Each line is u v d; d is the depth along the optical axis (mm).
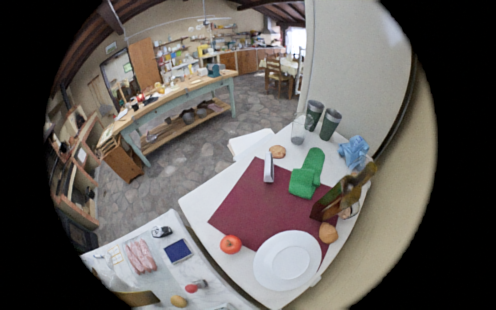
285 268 207
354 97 431
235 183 440
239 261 253
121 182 1344
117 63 2990
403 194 117
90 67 1058
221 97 2843
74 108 866
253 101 2588
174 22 2132
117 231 782
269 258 238
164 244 256
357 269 100
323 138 543
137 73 2143
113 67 2932
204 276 196
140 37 1793
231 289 176
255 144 596
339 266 196
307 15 349
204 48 2822
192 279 183
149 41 1846
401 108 278
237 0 2340
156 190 1298
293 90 2964
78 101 1148
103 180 1329
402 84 143
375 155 580
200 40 3029
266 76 2730
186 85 1437
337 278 139
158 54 2390
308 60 538
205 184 447
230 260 256
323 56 453
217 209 375
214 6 2378
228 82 1708
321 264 197
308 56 522
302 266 200
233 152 1619
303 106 745
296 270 195
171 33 2330
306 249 236
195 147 1780
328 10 243
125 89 4037
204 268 216
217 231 325
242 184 435
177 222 316
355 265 126
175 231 294
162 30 2091
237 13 2954
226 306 107
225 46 3514
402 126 254
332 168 439
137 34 1663
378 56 199
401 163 201
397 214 102
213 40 3276
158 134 1763
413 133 136
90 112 1690
